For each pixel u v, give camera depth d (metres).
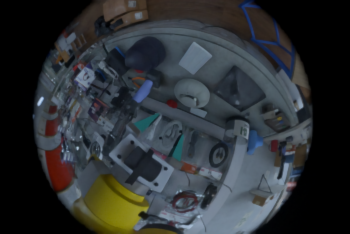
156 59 0.174
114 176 0.059
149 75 0.252
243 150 0.409
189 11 0.343
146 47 0.138
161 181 0.087
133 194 0.055
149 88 0.264
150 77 0.255
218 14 0.255
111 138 0.177
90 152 0.243
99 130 0.465
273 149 0.269
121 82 0.491
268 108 0.132
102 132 0.460
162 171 0.096
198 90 0.234
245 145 0.421
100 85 0.650
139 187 0.064
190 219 0.235
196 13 0.346
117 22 0.322
